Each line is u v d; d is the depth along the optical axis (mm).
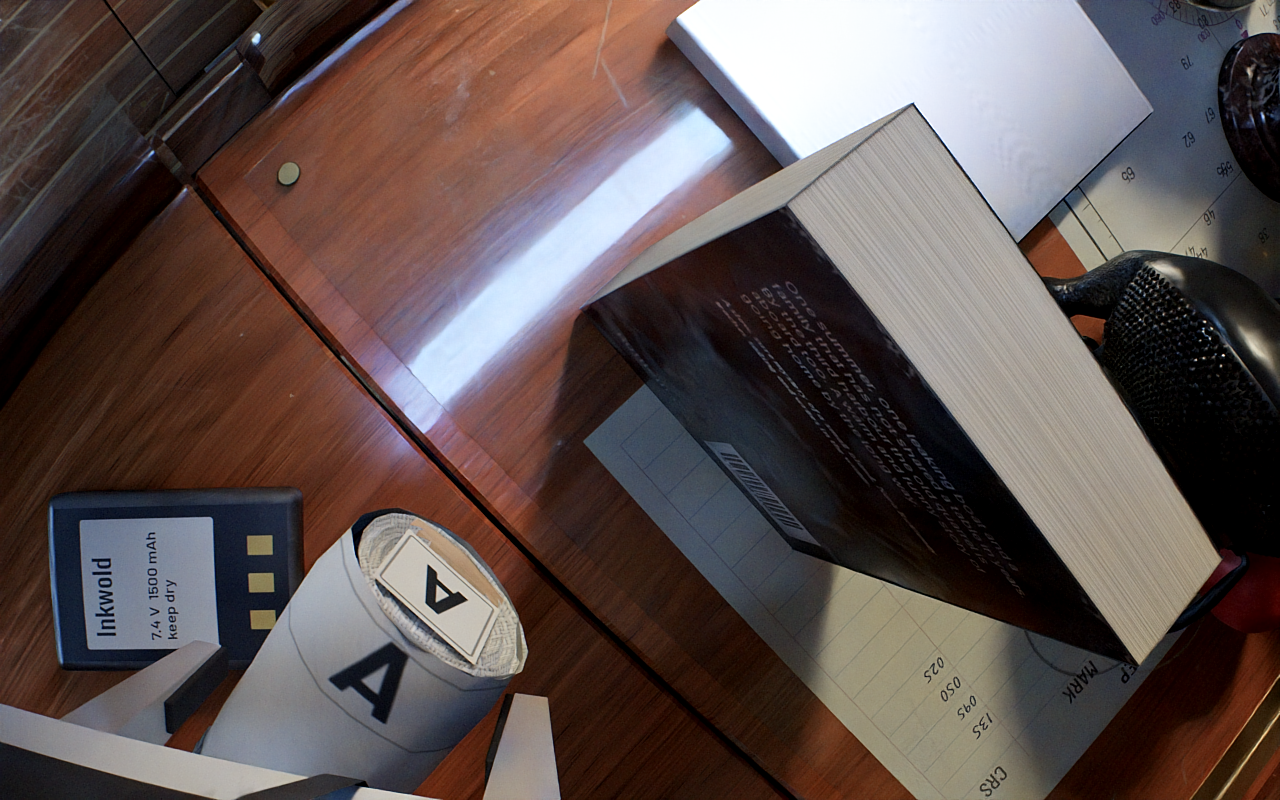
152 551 229
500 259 287
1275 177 423
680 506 327
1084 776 428
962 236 162
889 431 191
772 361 208
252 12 825
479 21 268
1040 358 173
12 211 714
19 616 218
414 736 161
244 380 252
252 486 258
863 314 159
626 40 292
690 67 305
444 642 164
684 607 333
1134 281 335
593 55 288
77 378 222
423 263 275
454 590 174
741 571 341
